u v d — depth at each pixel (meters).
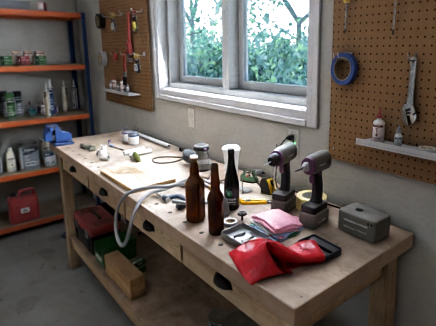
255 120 2.029
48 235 3.520
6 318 2.430
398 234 1.390
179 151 2.540
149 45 2.811
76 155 2.451
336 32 1.542
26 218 3.539
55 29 3.871
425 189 1.368
